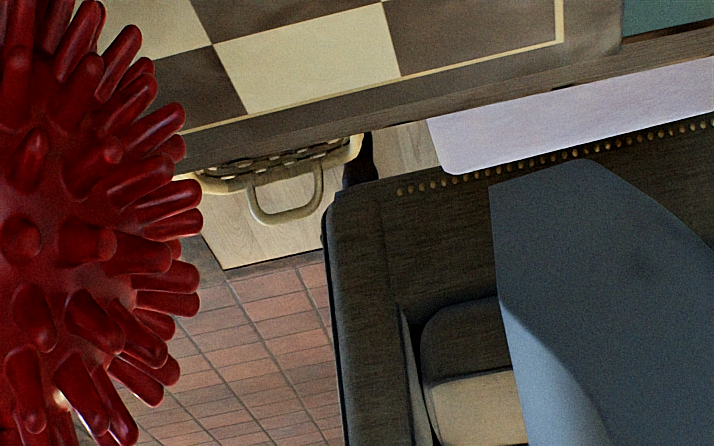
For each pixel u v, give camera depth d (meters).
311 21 0.312
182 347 3.697
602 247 0.153
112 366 0.270
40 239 0.229
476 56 0.342
